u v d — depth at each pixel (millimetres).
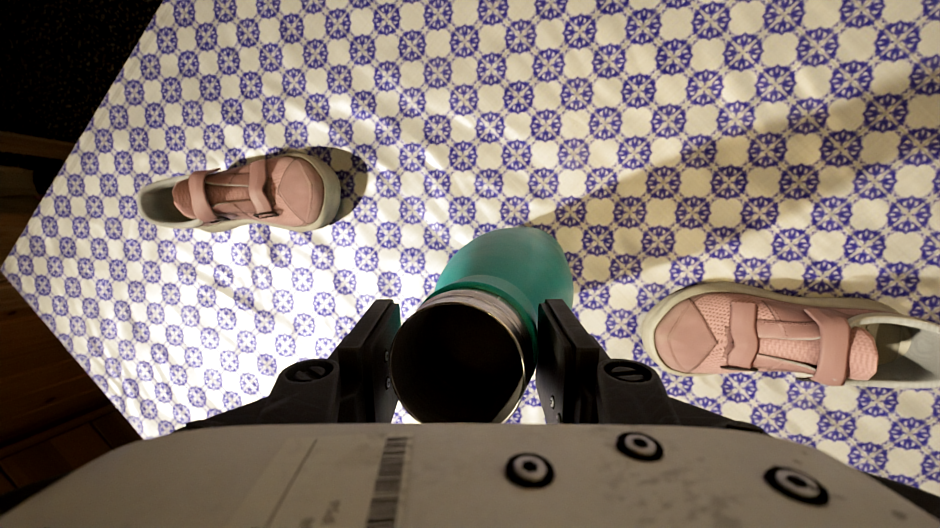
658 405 69
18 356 794
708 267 313
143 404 462
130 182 423
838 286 296
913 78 270
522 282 142
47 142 1064
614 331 335
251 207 343
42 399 962
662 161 310
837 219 290
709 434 51
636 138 312
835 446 310
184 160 405
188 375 441
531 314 126
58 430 979
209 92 388
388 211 365
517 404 100
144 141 413
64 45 1503
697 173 306
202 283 421
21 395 896
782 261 301
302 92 367
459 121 340
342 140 365
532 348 117
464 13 327
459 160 344
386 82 349
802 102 285
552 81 319
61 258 459
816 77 282
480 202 345
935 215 277
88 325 464
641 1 299
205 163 400
